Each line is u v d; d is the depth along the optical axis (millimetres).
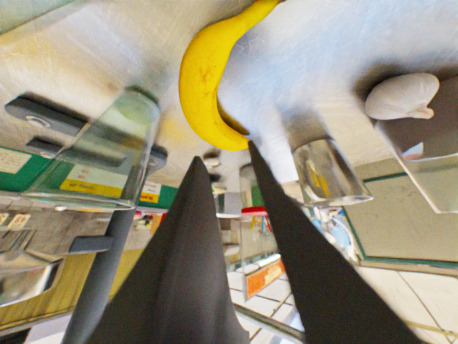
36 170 890
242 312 312
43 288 136
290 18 93
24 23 91
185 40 104
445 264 697
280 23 95
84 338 150
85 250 178
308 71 126
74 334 147
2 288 112
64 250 2181
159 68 123
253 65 122
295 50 111
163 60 117
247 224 3149
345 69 124
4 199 835
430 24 93
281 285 3298
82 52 109
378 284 3266
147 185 1437
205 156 279
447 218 753
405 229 843
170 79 133
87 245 182
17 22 90
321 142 222
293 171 359
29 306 1763
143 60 116
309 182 174
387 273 3758
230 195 1758
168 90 144
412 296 2767
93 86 137
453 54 110
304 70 125
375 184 1029
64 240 2225
